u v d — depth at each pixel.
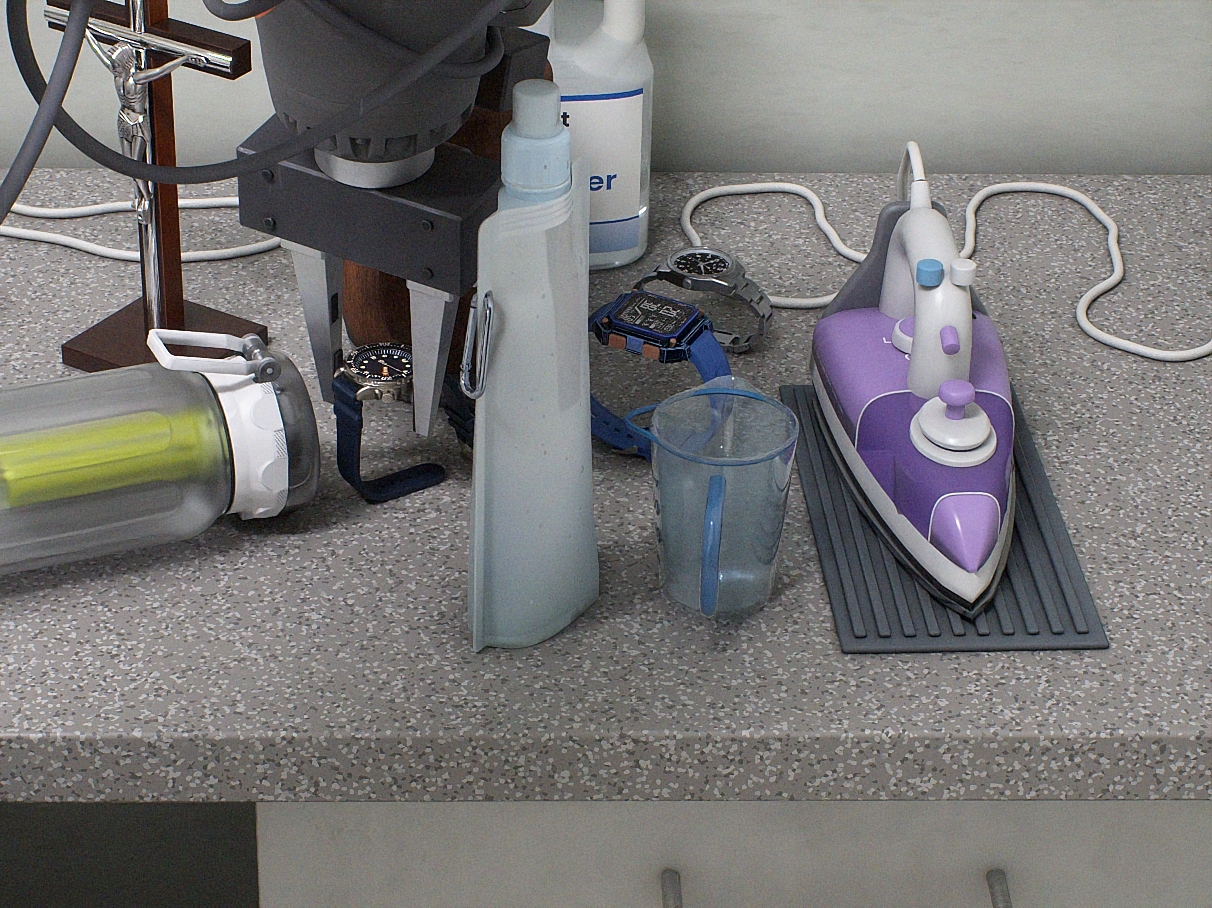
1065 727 1.437
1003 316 1.789
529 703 1.444
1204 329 1.780
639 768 1.435
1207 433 1.676
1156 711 1.450
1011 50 1.932
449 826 1.498
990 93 1.946
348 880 1.512
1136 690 1.464
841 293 1.663
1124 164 1.974
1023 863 1.521
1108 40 1.931
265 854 1.503
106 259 1.826
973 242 1.860
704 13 1.912
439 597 1.520
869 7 1.914
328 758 1.426
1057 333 1.772
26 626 1.490
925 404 1.544
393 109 1.405
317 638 1.486
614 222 1.807
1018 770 1.443
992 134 1.960
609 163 1.787
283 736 1.419
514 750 1.427
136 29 1.618
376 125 1.410
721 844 1.509
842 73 1.936
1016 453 1.640
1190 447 1.663
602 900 1.524
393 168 1.453
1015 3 1.916
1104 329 1.778
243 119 1.938
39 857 2.223
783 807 1.499
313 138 1.255
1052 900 1.533
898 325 1.618
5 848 2.218
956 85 1.943
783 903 1.529
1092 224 1.896
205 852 2.226
